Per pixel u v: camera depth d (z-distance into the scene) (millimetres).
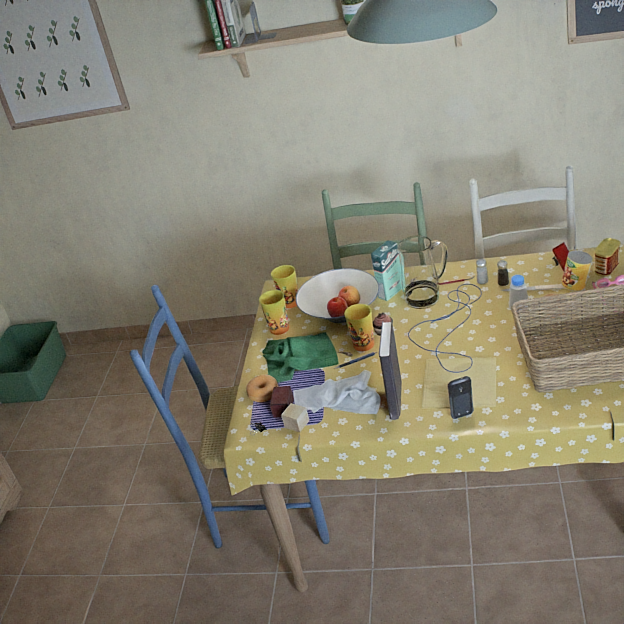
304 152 3334
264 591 2658
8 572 2923
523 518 2697
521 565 2547
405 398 2207
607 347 2205
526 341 2110
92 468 3310
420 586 2559
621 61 2964
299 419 2158
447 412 2131
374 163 3332
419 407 2167
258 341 2551
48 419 3631
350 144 3292
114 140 3386
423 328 2444
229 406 2785
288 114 3240
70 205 3602
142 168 3454
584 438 2014
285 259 3662
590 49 2951
